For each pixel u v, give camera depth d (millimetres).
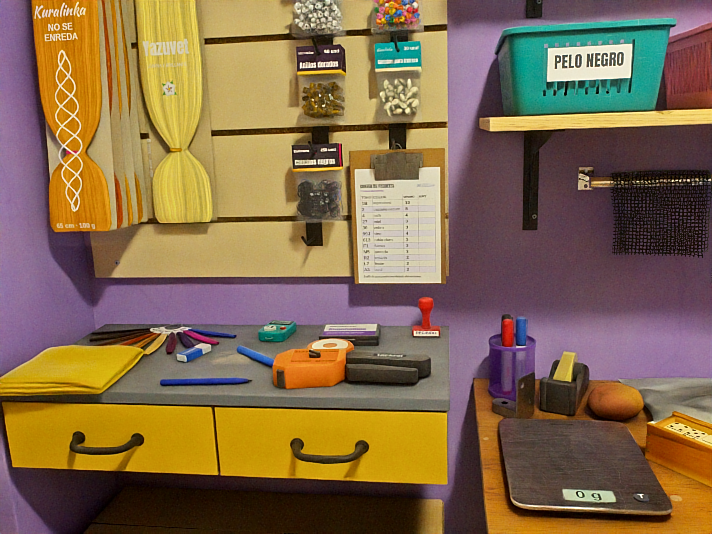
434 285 1217
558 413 1070
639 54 809
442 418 916
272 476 974
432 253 1154
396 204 1143
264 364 1066
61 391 968
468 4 1102
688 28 1064
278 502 1290
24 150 1114
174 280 1287
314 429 947
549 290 1189
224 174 1207
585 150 1128
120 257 1273
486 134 1145
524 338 1131
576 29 807
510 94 888
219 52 1159
